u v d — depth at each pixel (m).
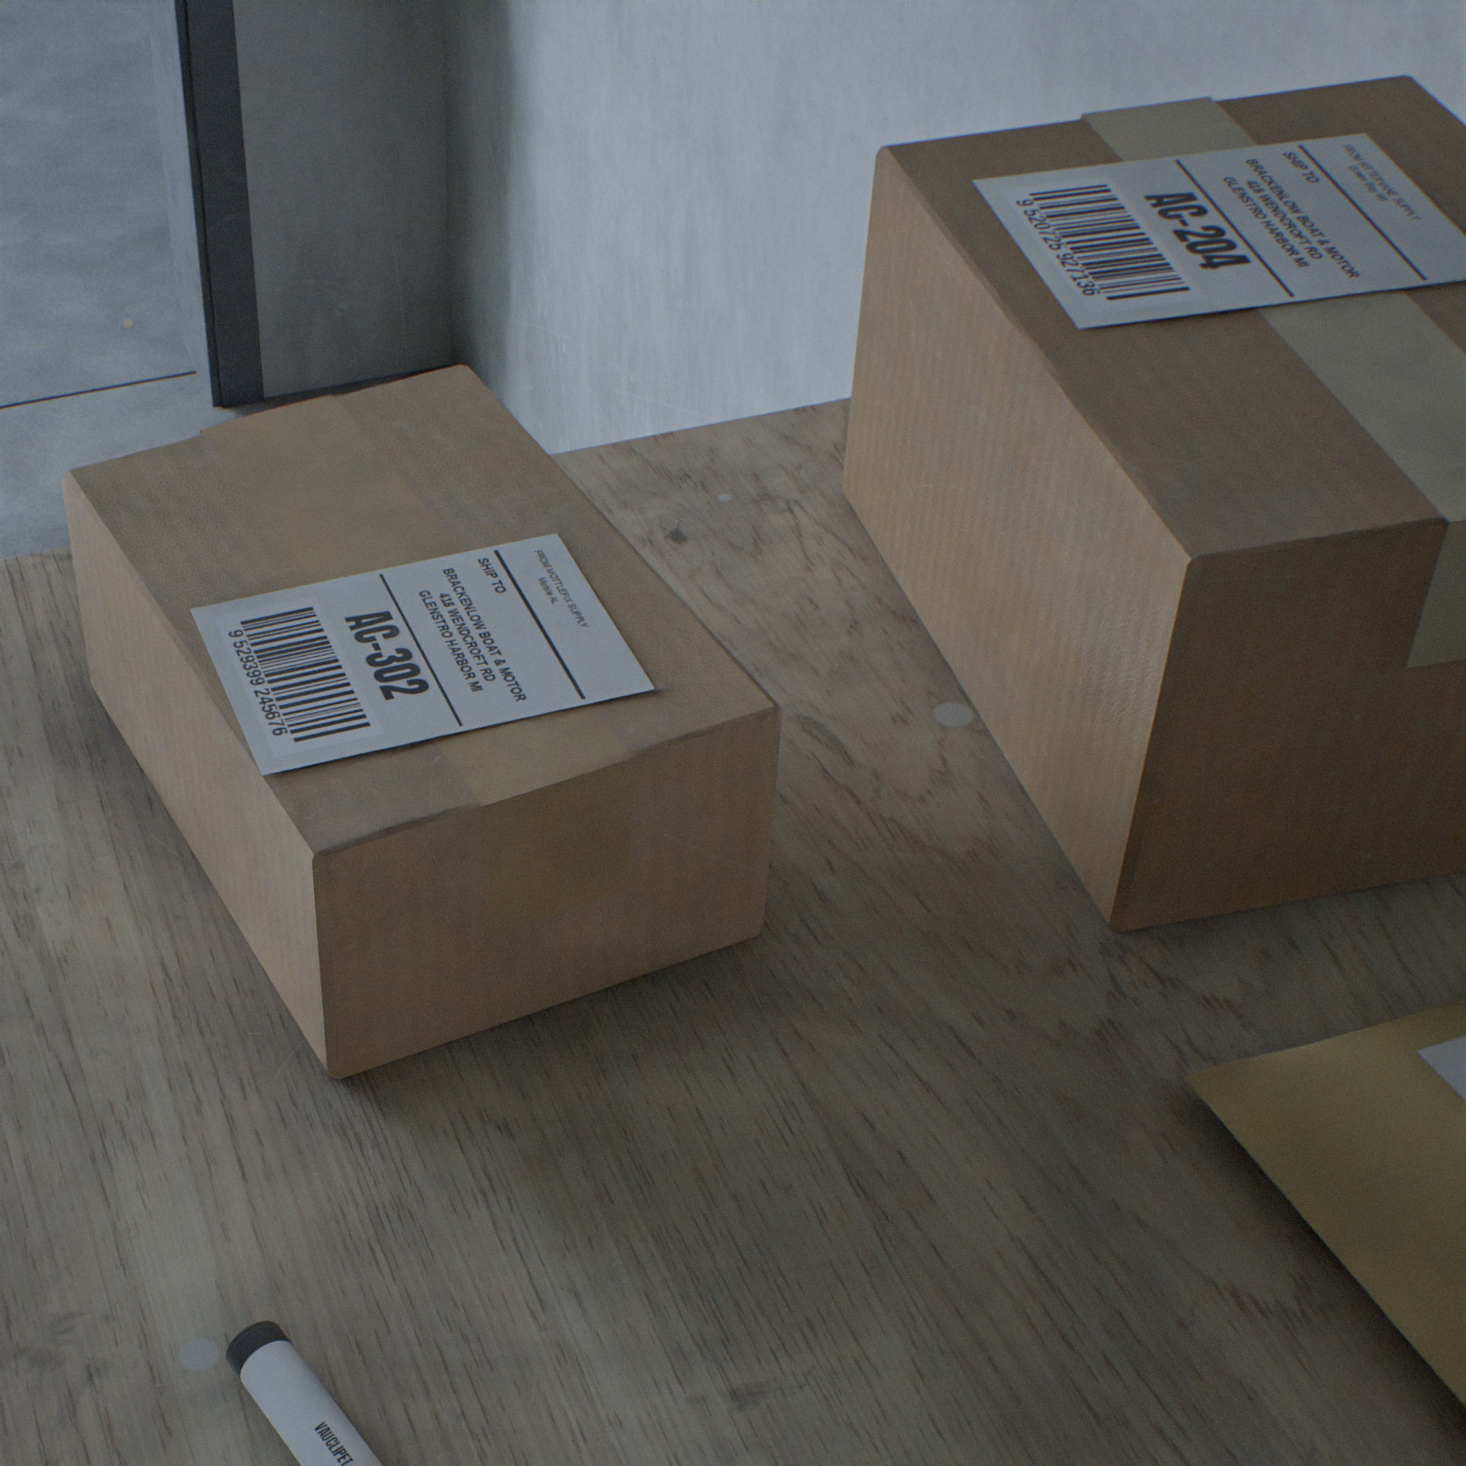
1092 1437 0.680
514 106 2.333
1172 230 0.844
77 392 2.743
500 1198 0.746
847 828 0.855
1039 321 0.808
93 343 2.813
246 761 0.752
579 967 0.792
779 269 1.817
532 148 2.309
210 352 2.666
